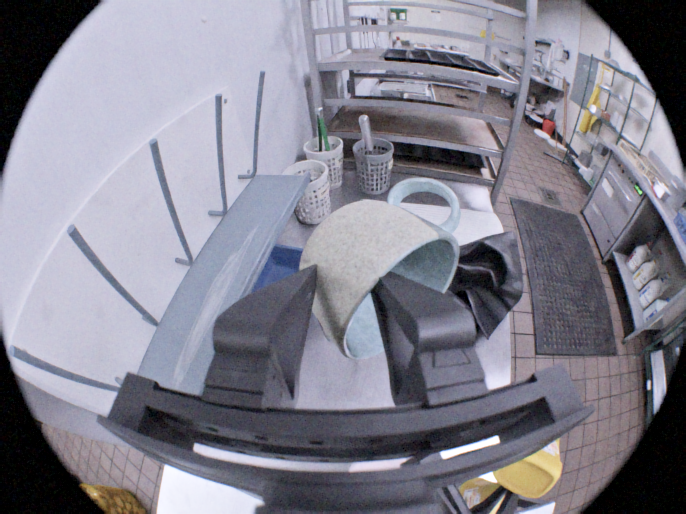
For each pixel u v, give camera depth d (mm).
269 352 70
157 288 319
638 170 909
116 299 241
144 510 569
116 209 230
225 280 370
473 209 680
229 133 424
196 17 239
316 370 447
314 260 147
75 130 143
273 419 54
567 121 2542
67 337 155
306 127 794
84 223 183
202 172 382
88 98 142
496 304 487
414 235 125
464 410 54
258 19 386
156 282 317
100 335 210
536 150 2664
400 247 120
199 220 399
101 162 199
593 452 610
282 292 98
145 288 295
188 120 316
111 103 181
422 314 76
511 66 3255
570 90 2213
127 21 130
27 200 99
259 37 420
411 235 125
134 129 235
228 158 442
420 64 578
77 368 162
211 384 60
